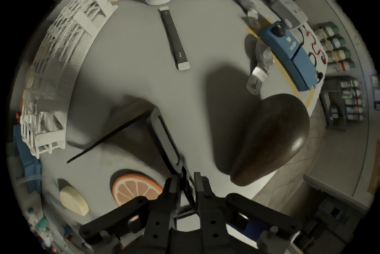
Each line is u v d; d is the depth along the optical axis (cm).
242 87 13.7
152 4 10.3
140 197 7.5
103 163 12.5
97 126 11.9
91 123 11.7
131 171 13.1
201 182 10.2
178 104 13.0
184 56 11.9
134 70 11.9
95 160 12.3
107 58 11.1
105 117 12.0
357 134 60.9
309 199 153.4
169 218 5.4
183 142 13.5
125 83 11.9
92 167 12.3
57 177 11.1
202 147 13.9
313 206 166.5
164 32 11.7
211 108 13.5
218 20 12.2
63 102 9.3
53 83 9.2
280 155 8.6
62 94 10.0
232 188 15.1
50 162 10.6
